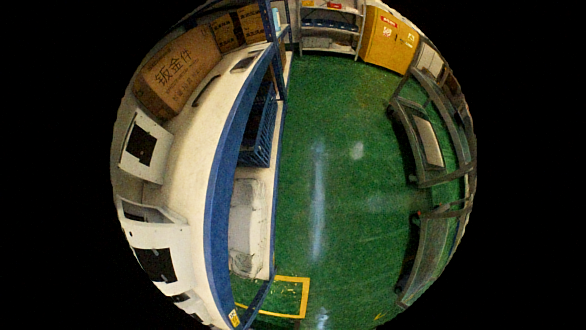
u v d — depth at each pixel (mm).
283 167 751
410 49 529
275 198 573
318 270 515
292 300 436
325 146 775
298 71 1133
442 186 535
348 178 690
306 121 858
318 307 392
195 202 151
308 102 929
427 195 556
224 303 90
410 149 707
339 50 1123
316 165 737
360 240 553
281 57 797
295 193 689
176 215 139
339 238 575
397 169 669
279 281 502
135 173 88
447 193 489
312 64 1187
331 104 904
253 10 210
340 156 743
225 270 142
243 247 417
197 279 99
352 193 656
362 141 766
